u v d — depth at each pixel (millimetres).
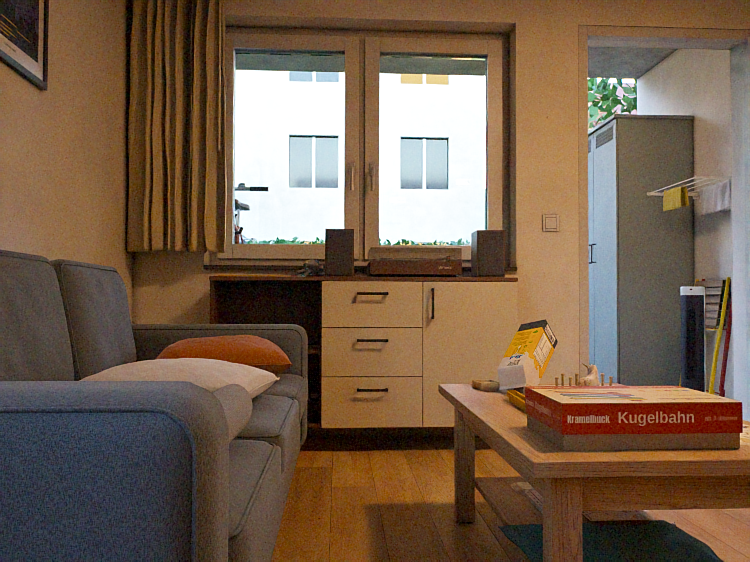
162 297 3477
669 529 1678
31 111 2315
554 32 3634
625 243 4976
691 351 4270
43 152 2410
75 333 1960
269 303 3470
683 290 4310
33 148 2331
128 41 3377
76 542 621
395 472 2786
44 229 2421
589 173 5511
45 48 2380
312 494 2464
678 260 4997
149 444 631
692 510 2285
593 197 5423
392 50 3710
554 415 1282
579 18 3644
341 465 2905
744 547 1940
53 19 2490
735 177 3937
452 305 3146
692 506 1232
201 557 650
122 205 3293
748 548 1933
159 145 3301
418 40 3720
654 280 4983
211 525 663
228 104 3649
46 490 621
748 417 3710
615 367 4979
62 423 632
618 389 1435
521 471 1461
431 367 3134
